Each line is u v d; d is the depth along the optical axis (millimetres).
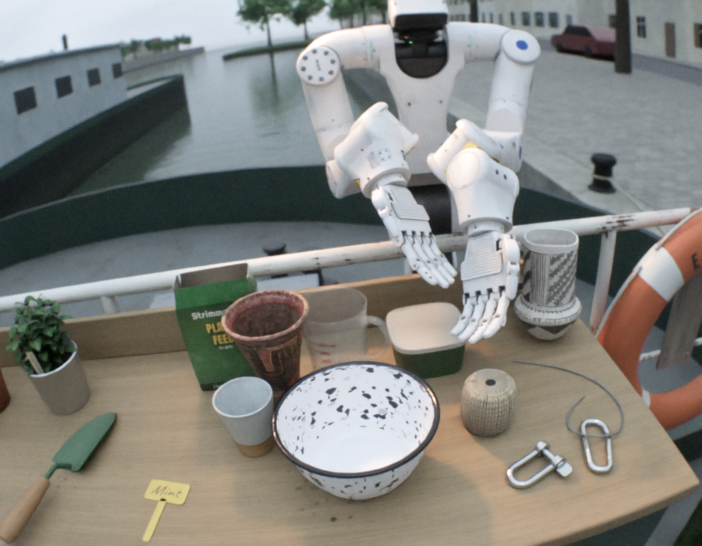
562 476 553
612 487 528
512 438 636
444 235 900
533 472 578
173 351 895
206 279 766
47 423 723
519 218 2802
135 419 733
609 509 500
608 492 523
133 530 539
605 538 539
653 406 1036
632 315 887
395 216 722
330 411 675
